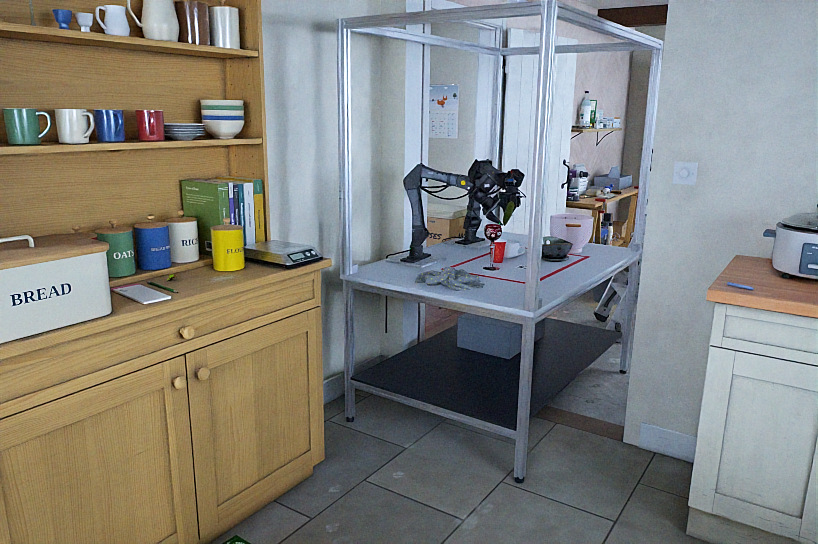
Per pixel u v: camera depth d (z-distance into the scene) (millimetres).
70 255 1535
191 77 2258
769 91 2299
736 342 1964
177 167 2264
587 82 5686
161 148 2200
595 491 2491
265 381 2187
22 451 1530
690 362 2639
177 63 2203
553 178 4836
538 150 2221
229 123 2226
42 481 1582
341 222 2788
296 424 2356
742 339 1960
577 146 5712
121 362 1716
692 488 2128
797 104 2260
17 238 1539
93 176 2013
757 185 2378
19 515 1546
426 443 2833
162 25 1974
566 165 4892
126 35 1909
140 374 1762
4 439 1483
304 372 2351
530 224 2282
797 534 1975
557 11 2123
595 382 3501
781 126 2300
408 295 2679
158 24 1970
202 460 1993
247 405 2132
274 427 2259
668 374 2698
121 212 2111
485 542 2186
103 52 1982
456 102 4990
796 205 2322
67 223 1967
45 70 1848
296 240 2866
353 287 2835
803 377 1881
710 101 2410
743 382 1983
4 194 1805
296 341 2289
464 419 2636
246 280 2011
